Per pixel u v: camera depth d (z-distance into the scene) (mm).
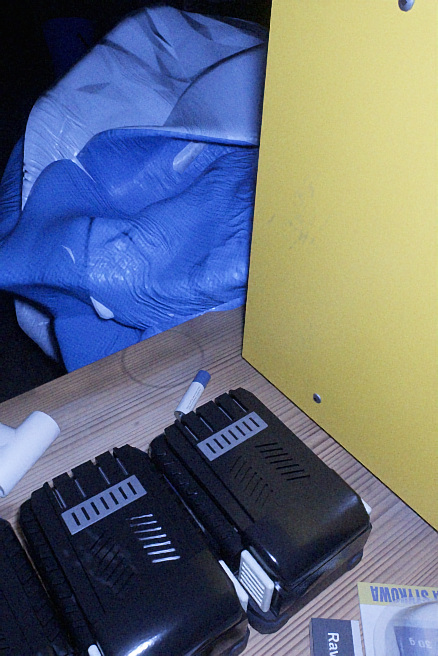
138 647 230
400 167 249
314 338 347
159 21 667
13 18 3145
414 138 237
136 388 417
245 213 459
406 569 322
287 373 386
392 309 286
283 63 279
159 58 649
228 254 455
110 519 271
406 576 319
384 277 281
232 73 571
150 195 597
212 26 717
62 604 256
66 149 589
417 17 216
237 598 250
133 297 491
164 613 240
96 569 253
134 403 406
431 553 329
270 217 334
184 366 435
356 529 278
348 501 282
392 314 287
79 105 598
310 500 282
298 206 311
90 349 586
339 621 290
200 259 472
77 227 503
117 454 299
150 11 666
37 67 3149
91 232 498
